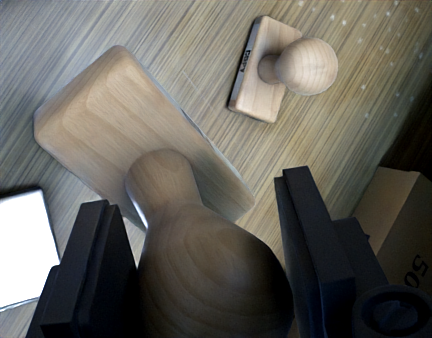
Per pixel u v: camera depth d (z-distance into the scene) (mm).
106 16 315
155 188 128
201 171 146
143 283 101
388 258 358
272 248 376
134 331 109
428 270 374
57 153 129
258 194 367
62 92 131
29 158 309
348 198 395
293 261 96
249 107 338
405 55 399
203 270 96
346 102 384
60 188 318
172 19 330
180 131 137
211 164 146
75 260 93
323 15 368
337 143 385
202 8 336
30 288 306
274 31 338
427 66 408
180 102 338
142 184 131
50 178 315
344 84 381
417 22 400
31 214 301
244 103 336
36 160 310
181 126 136
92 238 99
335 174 388
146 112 131
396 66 397
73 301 83
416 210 362
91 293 86
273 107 344
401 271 364
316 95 374
